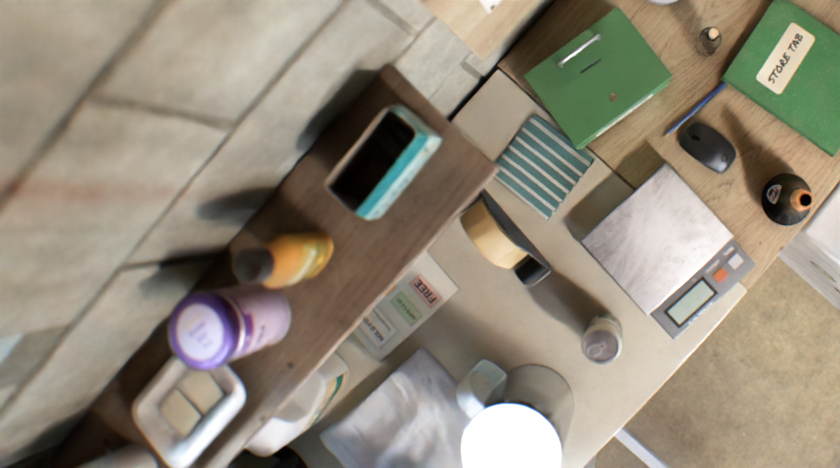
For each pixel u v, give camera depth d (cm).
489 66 115.2
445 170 76.0
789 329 183.3
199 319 62.5
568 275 107.5
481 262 109.5
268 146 69.5
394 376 105.2
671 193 104.2
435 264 109.4
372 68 78.1
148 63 45.0
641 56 105.2
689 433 180.1
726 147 106.1
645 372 102.8
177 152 55.5
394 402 105.0
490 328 107.0
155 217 59.3
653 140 110.6
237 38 52.4
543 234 109.4
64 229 48.6
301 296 74.7
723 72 111.7
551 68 106.3
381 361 107.7
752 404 179.9
